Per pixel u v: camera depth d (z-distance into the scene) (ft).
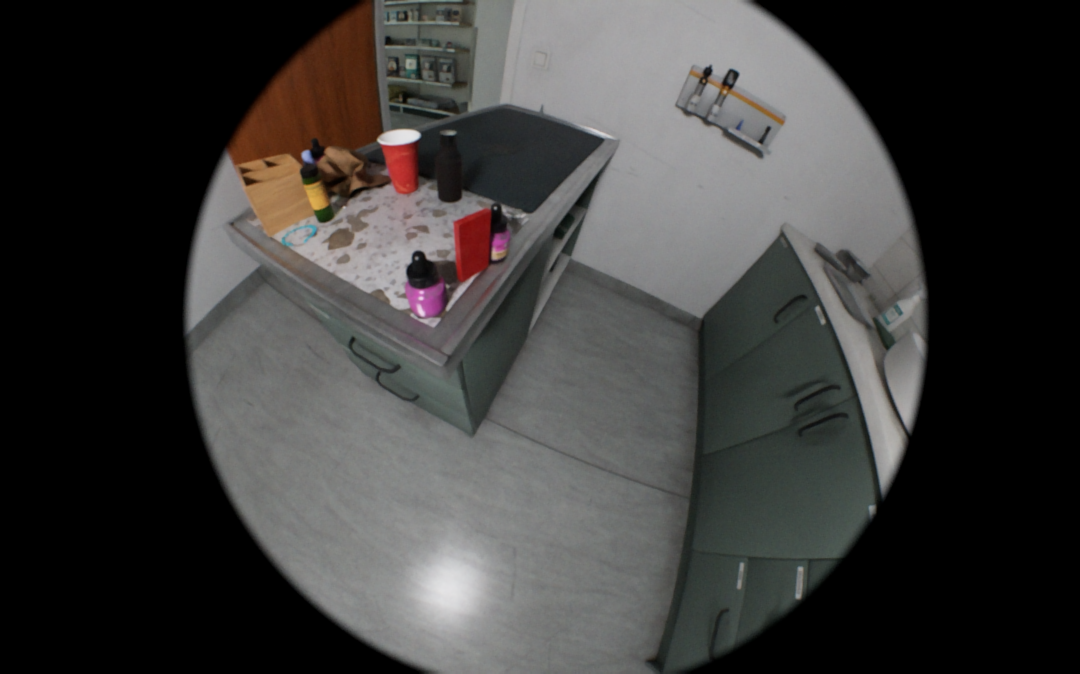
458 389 1.732
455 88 10.111
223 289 2.899
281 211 1.046
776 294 3.162
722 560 2.042
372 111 3.994
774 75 2.083
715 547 2.237
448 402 2.128
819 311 2.303
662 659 1.847
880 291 2.681
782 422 2.285
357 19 2.501
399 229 1.303
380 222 1.305
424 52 8.964
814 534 1.339
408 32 8.262
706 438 3.453
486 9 5.153
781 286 3.103
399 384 2.460
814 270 2.478
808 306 2.500
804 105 2.146
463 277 1.162
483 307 1.111
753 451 2.499
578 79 3.022
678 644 1.726
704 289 4.793
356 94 3.452
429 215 1.426
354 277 1.055
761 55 1.989
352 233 1.210
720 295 4.741
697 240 4.167
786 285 3.003
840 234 2.973
